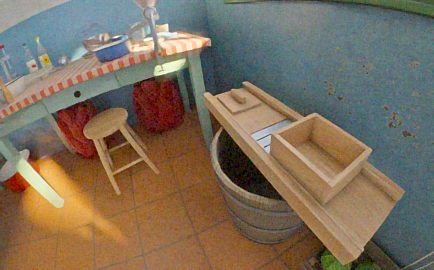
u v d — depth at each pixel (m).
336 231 0.280
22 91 0.570
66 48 1.014
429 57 0.296
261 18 0.864
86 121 1.099
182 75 1.520
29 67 0.792
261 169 0.487
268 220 0.489
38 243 0.595
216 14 1.305
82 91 0.676
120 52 0.690
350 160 0.415
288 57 0.805
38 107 0.577
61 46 0.984
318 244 0.686
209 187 1.021
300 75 0.778
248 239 0.752
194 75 0.929
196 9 1.404
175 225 0.822
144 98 1.247
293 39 0.732
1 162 0.891
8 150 0.526
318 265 0.600
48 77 0.727
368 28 0.426
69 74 0.644
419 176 0.391
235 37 1.179
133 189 1.009
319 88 0.703
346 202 0.353
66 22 0.924
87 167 1.160
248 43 1.065
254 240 0.696
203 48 1.632
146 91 1.224
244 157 0.868
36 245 0.579
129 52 0.751
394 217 0.494
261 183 0.989
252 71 1.143
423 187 0.380
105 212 0.857
